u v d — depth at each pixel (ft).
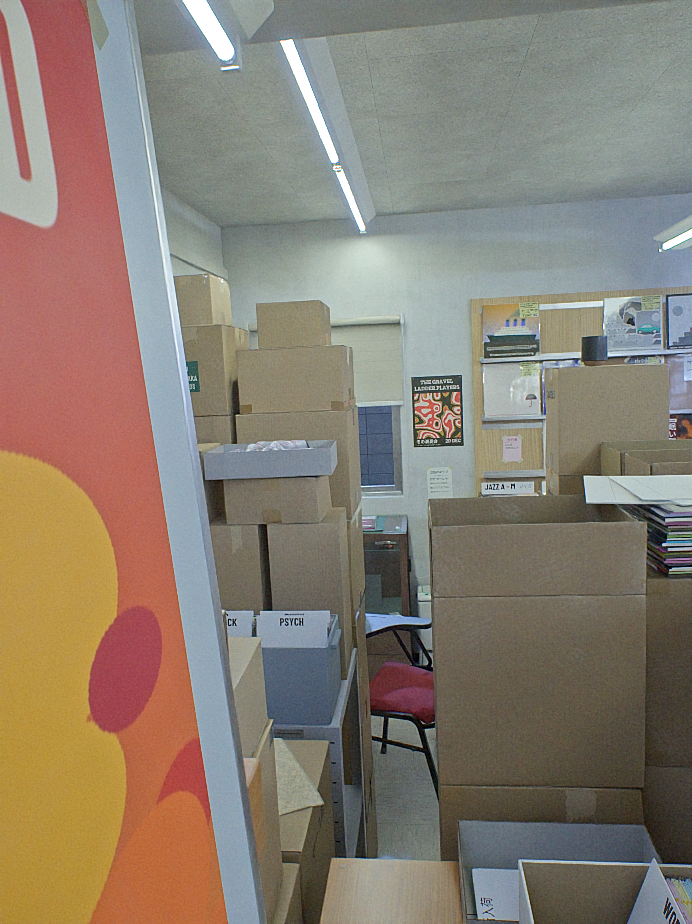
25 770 0.475
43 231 0.573
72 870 0.518
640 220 12.408
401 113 7.786
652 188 11.787
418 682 9.609
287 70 6.299
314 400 6.882
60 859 0.505
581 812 3.835
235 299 13.387
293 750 4.769
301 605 5.908
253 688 3.150
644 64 6.800
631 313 12.510
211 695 0.859
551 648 3.725
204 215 12.169
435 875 3.726
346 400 7.023
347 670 6.016
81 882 0.529
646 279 12.532
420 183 10.758
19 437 0.509
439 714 3.841
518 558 3.677
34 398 0.534
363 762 7.269
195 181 10.060
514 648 3.744
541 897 2.908
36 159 0.573
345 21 4.149
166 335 0.833
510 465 13.160
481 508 4.476
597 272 12.606
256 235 13.179
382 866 3.813
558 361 12.786
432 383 13.192
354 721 6.756
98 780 0.569
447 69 6.697
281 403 6.929
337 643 5.377
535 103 7.681
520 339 12.751
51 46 0.619
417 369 13.192
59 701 0.525
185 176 9.790
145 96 0.838
